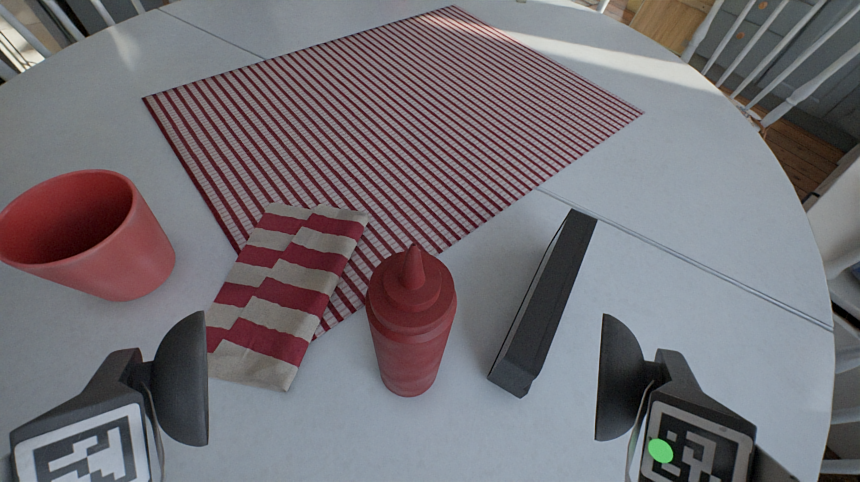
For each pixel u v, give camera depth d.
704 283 0.411
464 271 0.397
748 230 0.465
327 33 0.690
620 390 0.096
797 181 1.691
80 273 0.282
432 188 0.465
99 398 0.073
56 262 0.265
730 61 2.064
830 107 1.809
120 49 0.608
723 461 0.072
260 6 0.738
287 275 0.374
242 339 0.334
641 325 0.374
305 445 0.290
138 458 0.075
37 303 0.341
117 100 0.528
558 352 0.351
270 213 0.421
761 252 0.444
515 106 0.589
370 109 0.556
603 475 0.292
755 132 0.599
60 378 0.305
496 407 0.317
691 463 0.076
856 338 0.731
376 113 0.551
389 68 0.629
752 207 0.491
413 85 0.603
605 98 0.621
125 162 0.456
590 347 0.356
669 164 0.532
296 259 0.386
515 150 0.522
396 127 0.534
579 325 0.369
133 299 0.348
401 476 0.282
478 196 0.462
